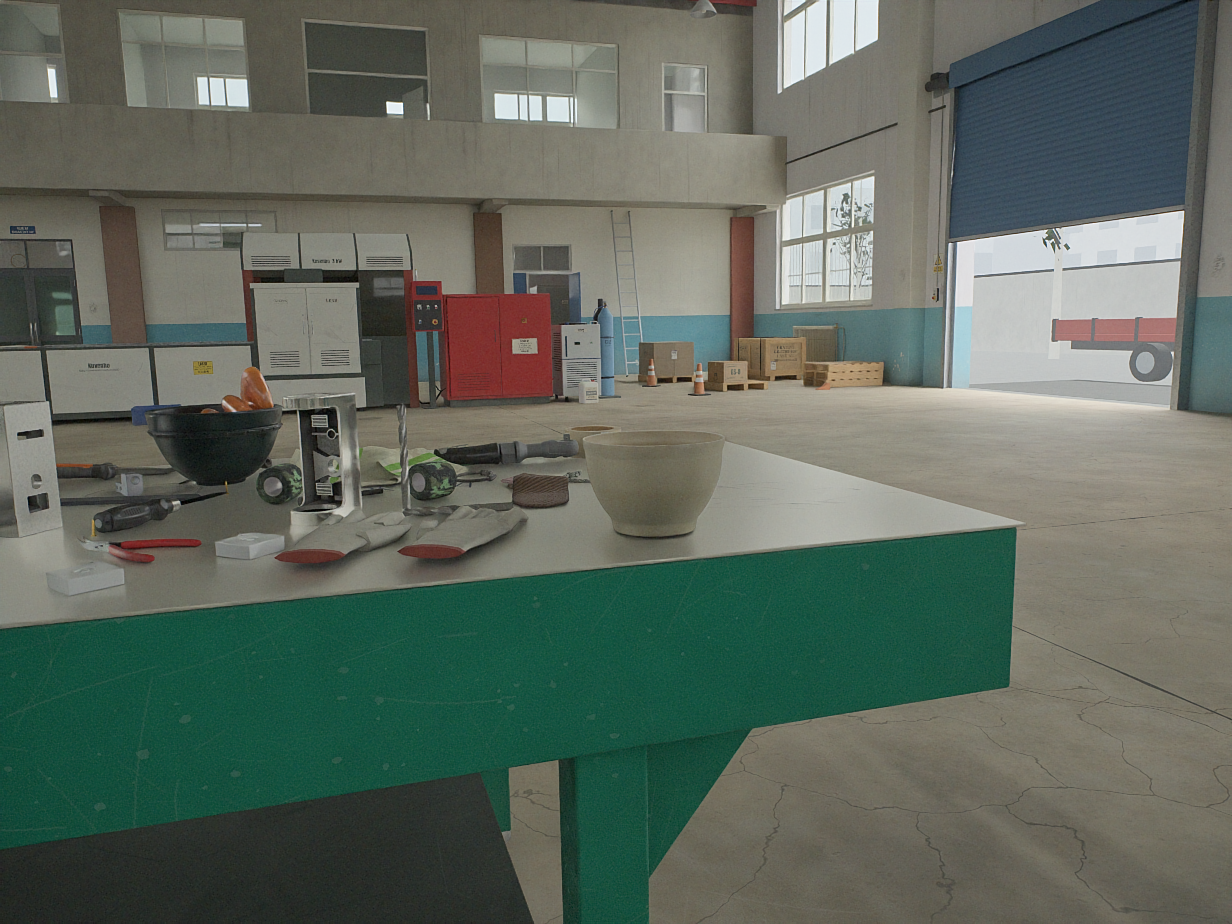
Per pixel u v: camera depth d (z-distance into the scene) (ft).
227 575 2.942
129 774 2.648
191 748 2.689
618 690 3.073
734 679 3.200
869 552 3.293
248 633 2.692
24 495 3.561
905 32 45.612
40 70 62.409
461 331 39.300
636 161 56.626
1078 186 36.583
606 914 3.241
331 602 2.751
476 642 2.903
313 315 37.289
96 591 2.787
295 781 2.793
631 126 61.341
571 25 59.264
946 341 45.136
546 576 2.943
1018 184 39.747
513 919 3.884
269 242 38.093
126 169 48.512
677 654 3.120
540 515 3.782
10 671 2.518
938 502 3.891
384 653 2.820
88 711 2.592
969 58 41.844
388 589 2.787
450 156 53.310
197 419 4.416
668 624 3.095
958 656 3.476
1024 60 38.695
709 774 3.424
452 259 59.068
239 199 54.762
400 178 52.658
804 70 57.512
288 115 50.468
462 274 59.387
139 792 2.663
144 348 35.740
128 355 35.605
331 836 4.549
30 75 60.051
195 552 3.259
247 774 2.747
